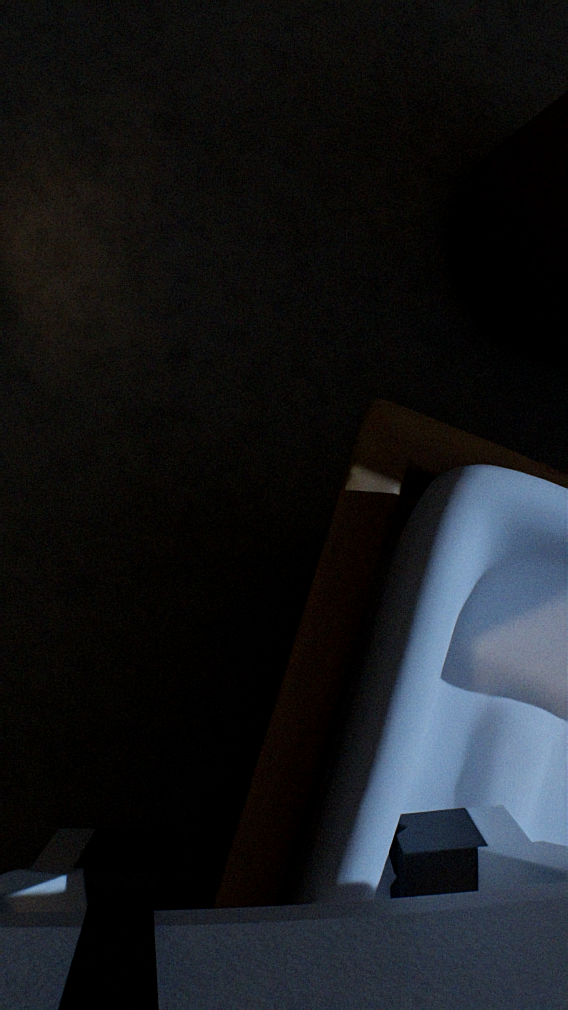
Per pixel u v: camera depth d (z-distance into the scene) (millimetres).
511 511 99
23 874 98
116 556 135
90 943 54
